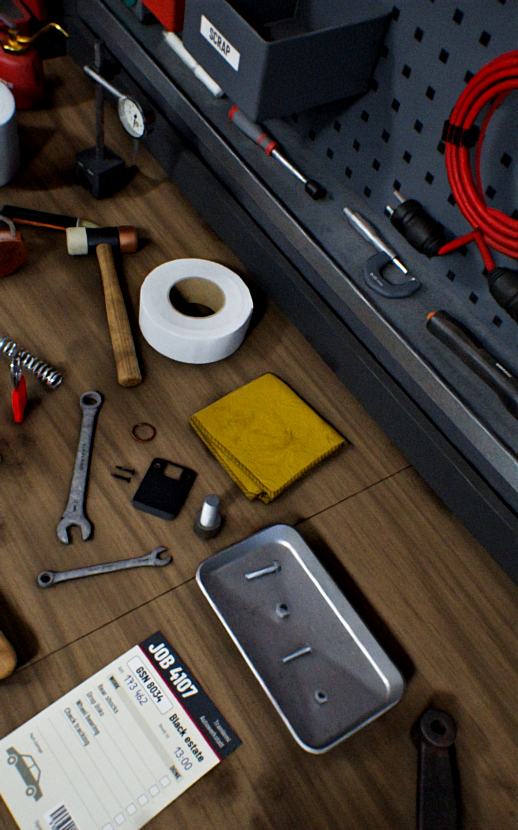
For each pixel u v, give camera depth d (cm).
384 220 101.0
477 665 100.2
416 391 113.9
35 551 100.5
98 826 84.8
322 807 88.8
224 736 91.2
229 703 93.3
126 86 145.2
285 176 103.7
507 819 90.9
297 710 92.6
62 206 136.0
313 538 106.8
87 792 86.4
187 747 90.0
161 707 92.0
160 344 119.7
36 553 100.4
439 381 85.4
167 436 112.8
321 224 99.5
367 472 114.0
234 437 113.0
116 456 109.8
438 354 89.8
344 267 95.7
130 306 125.6
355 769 91.4
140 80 146.7
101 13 117.1
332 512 109.5
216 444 111.8
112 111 152.1
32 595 97.3
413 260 98.0
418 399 114.2
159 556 102.3
